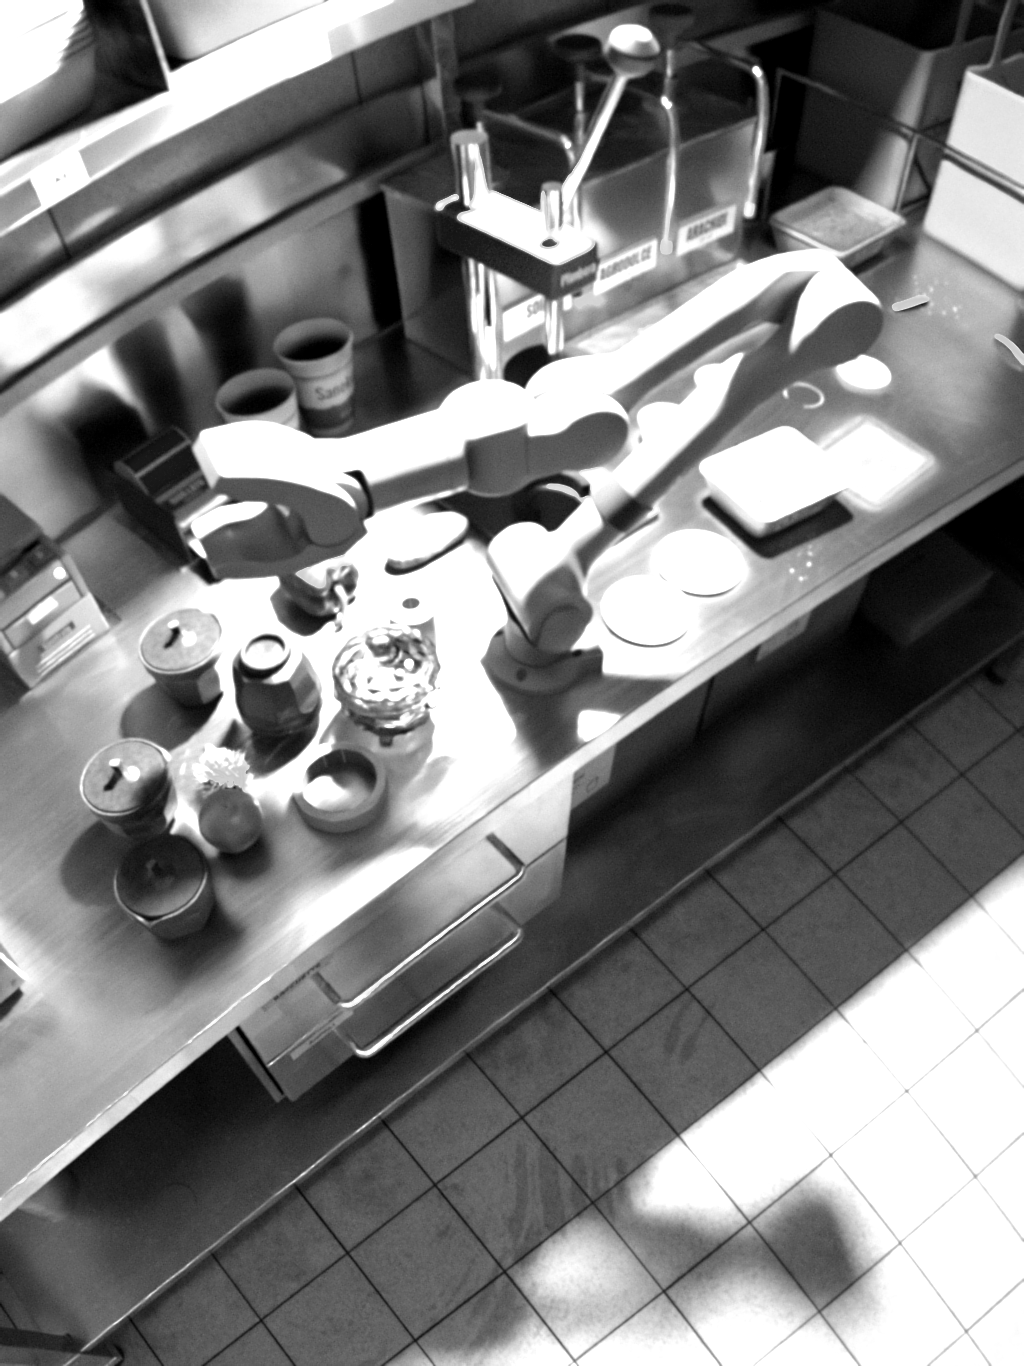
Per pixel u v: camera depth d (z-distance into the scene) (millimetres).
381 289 909
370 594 939
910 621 1387
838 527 830
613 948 1736
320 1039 1155
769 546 846
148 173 681
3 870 1004
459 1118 1776
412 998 1218
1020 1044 1550
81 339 800
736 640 850
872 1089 1612
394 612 867
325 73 638
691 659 858
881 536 818
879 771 1639
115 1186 1675
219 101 460
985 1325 1536
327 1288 1805
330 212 775
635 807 1528
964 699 1604
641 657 869
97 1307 1664
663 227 733
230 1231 1624
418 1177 1784
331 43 442
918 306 816
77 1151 987
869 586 1407
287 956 924
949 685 1415
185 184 708
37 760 1008
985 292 795
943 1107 1580
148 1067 946
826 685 1465
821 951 1648
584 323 885
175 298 803
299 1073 1205
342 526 642
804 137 808
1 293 736
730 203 774
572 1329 1703
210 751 919
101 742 992
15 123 442
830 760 1457
